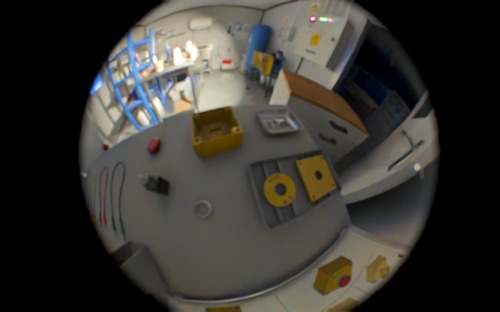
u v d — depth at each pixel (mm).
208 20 730
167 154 165
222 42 1684
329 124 531
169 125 200
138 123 948
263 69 1470
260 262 107
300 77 673
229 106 202
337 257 89
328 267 78
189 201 137
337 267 68
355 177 393
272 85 1846
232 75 2241
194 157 178
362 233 103
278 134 236
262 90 1959
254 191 160
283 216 154
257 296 54
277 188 179
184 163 167
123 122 753
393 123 789
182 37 945
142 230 69
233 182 172
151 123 892
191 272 66
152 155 152
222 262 96
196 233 113
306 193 183
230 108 199
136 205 88
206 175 167
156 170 141
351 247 91
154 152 157
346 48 424
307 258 115
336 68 711
